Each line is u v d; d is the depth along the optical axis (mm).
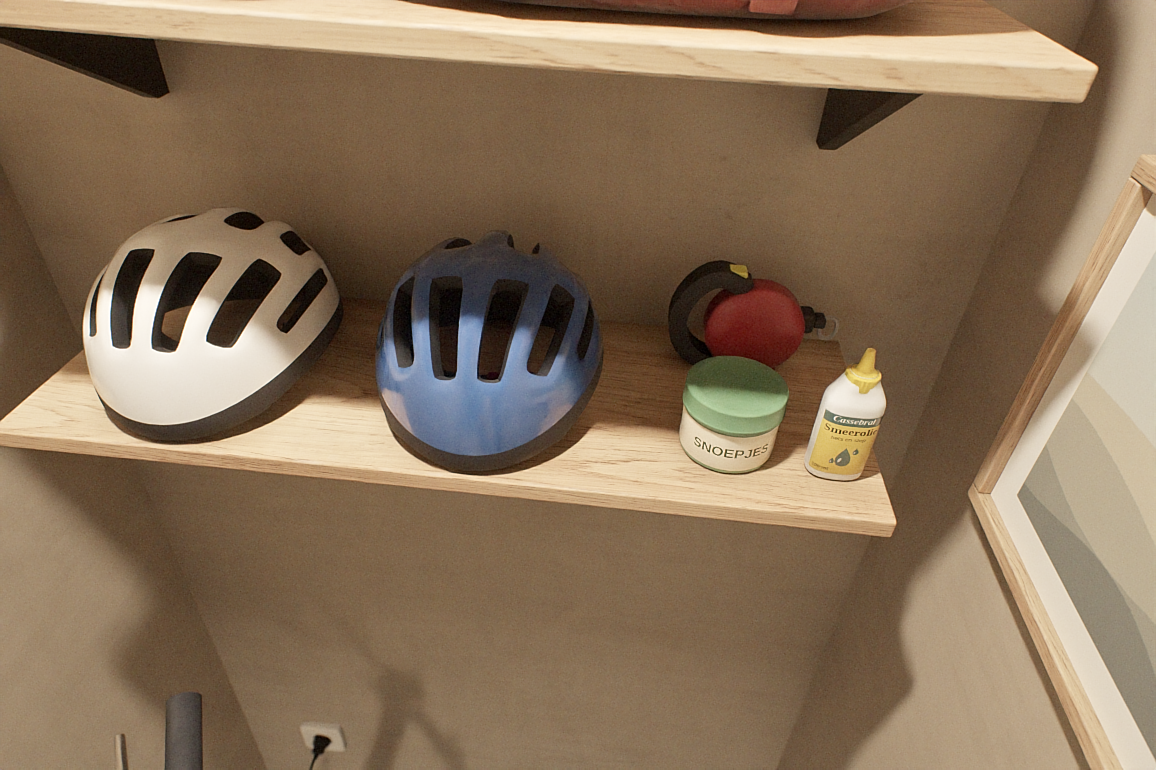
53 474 940
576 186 768
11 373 862
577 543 1100
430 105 734
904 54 414
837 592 1105
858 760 1000
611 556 1110
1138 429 511
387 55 440
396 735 1503
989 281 759
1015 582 622
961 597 754
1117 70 587
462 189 783
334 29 434
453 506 1080
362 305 865
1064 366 602
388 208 806
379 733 1505
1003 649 669
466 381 602
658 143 733
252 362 652
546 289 642
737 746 1393
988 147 704
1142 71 558
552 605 1196
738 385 653
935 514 832
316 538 1156
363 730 1504
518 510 1071
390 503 1090
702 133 723
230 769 1479
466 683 1361
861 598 1043
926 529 851
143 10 440
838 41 433
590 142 739
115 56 675
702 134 723
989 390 737
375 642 1311
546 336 828
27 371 884
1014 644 652
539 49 429
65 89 765
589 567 1130
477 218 802
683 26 450
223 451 660
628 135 731
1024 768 622
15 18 451
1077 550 564
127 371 624
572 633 1235
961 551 763
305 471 661
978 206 738
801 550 1059
